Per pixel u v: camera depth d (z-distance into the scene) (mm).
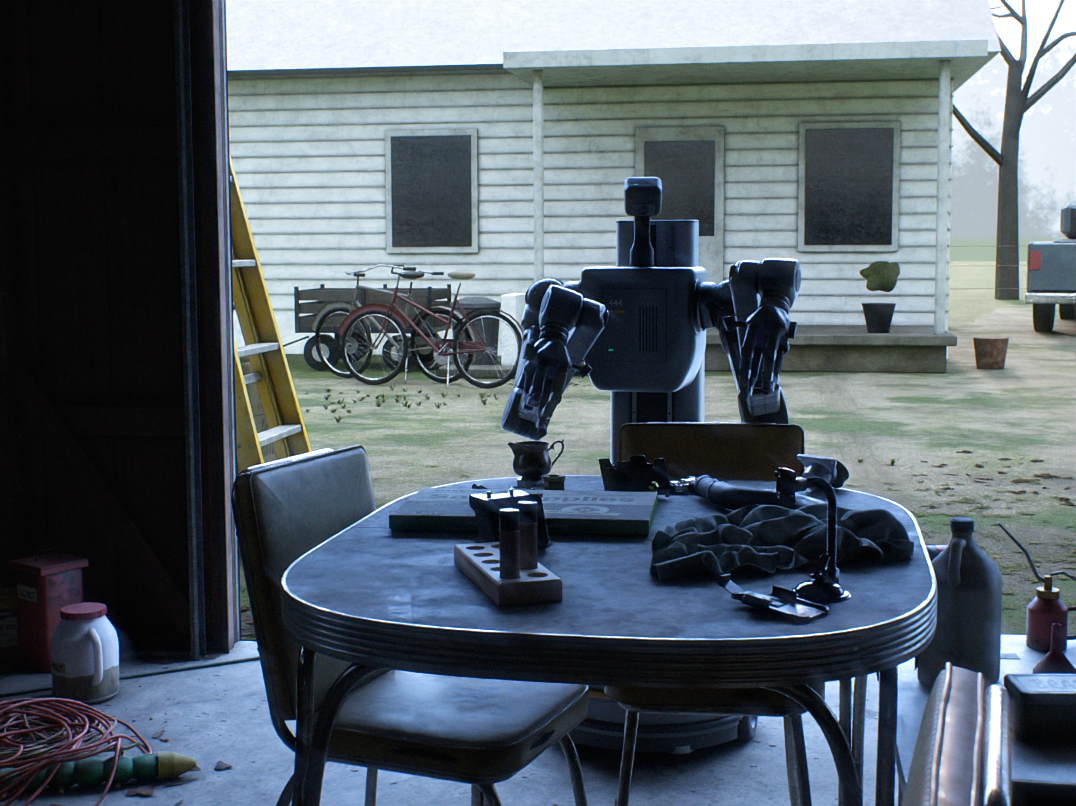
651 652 1794
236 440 4739
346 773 3453
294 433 5108
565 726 2515
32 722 3679
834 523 2012
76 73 4485
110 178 4497
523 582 1968
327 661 2556
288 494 2531
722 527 2266
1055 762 2237
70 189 4523
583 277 3592
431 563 2221
